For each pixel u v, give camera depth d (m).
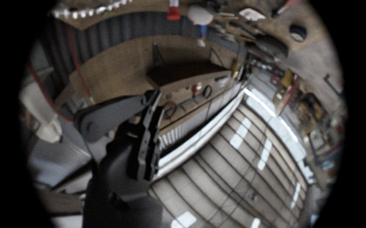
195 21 0.190
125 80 0.336
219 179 3.740
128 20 0.168
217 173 3.919
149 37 0.269
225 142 5.123
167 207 2.189
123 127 0.059
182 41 0.392
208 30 0.516
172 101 0.629
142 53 0.309
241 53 1.252
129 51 0.255
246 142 4.612
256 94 4.952
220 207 2.113
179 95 0.697
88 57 0.132
